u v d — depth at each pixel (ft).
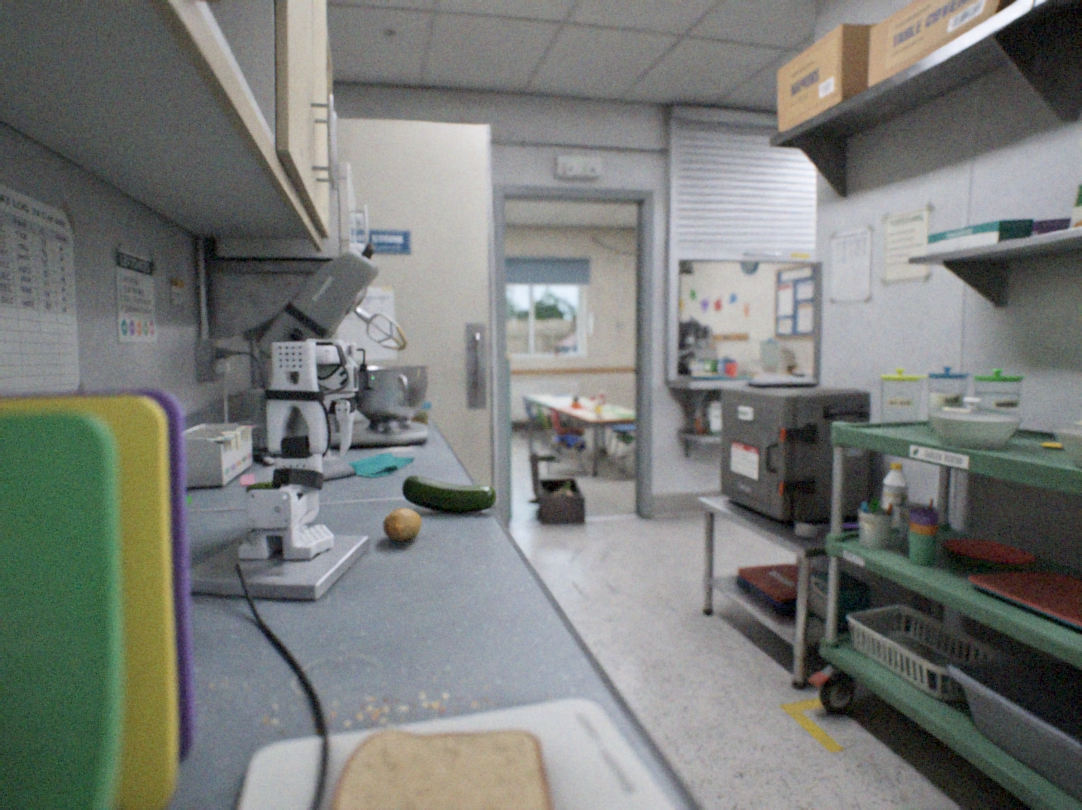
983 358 6.252
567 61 10.681
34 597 0.790
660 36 9.749
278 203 4.098
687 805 1.122
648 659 7.442
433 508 3.101
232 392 6.443
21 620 0.786
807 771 5.372
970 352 6.390
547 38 9.830
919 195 6.938
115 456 0.844
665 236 12.959
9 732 0.780
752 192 13.187
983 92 6.274
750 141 13.100
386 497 3.461
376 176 7.744
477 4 8.741
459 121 11.903
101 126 2.541
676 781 1.188
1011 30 5.419
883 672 5.762
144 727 1.046
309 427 2.539
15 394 1.154
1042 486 4.173
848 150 7.993
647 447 13.196
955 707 5.270
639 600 9.146
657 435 13.266
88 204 3.208
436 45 10.008
